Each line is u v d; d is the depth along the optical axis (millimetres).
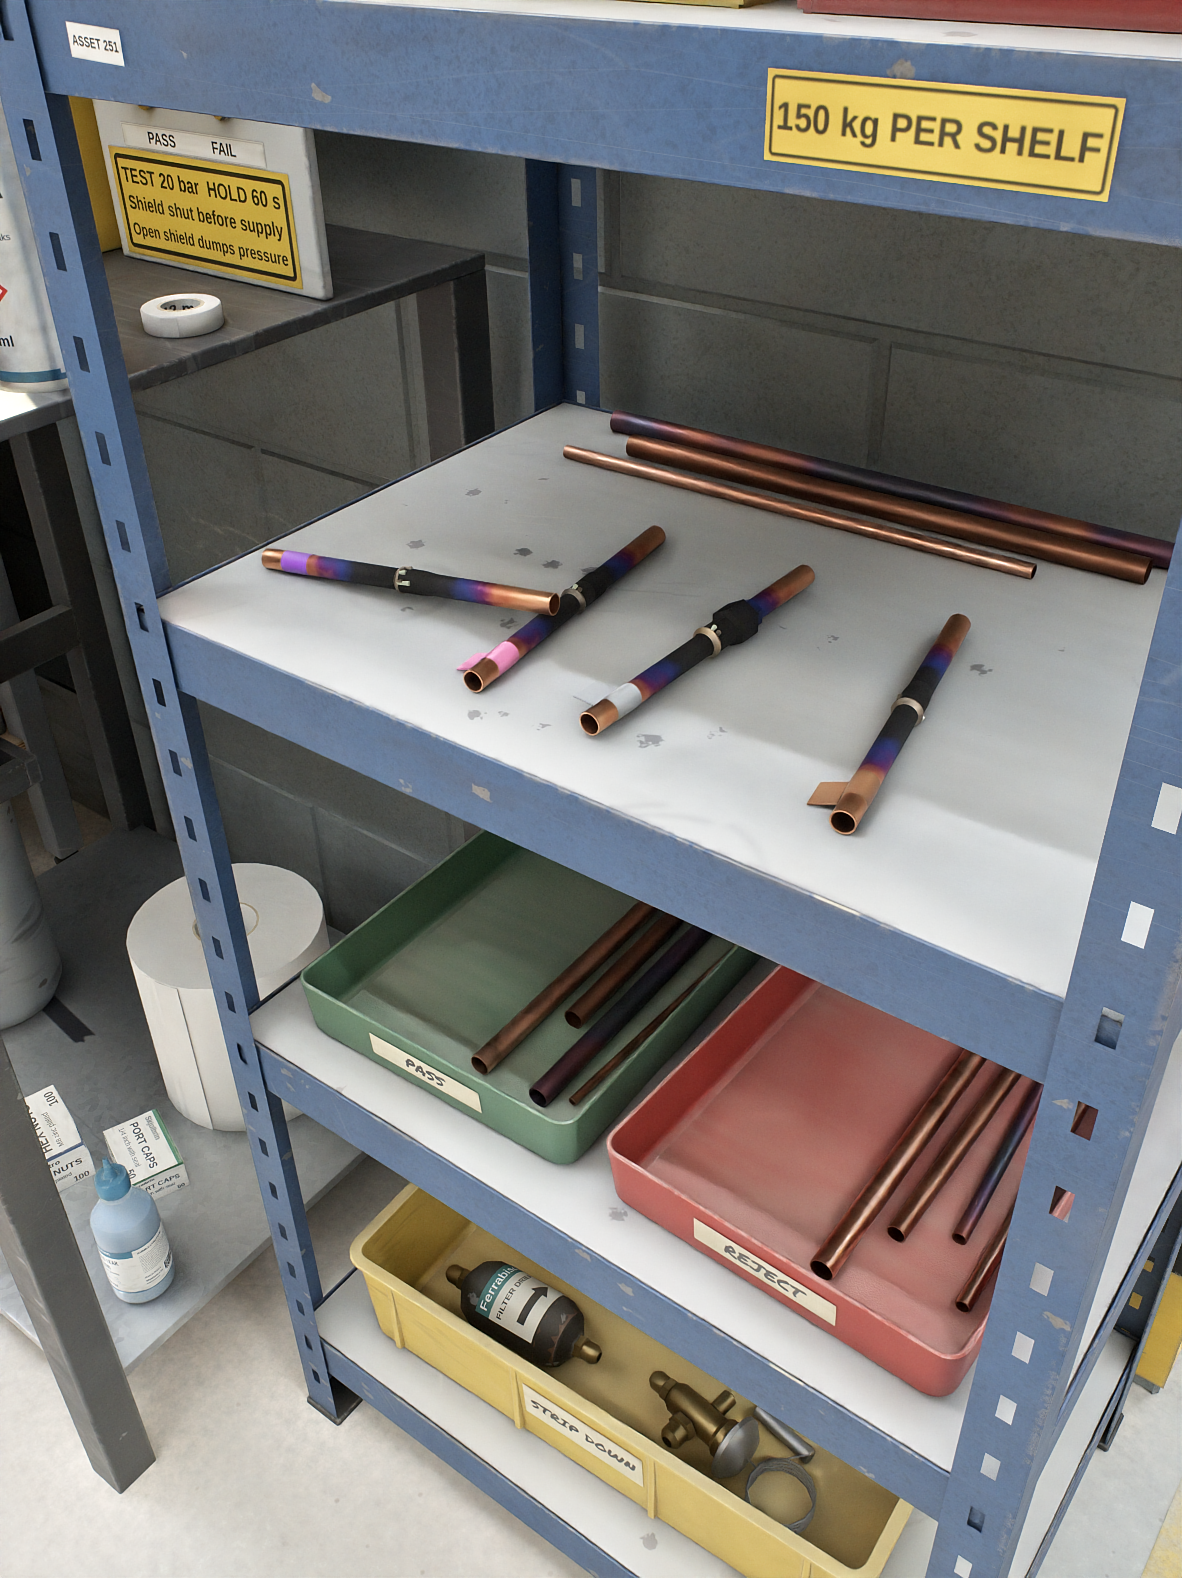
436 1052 978
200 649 788
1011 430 919
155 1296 1245
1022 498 937
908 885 592
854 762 668
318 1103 977
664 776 662
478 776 687
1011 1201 864
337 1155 1378
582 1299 1224
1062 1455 1105
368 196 1161
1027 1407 657
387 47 512
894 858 607
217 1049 1338
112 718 1738
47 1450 1253
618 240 1038
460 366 1083
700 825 630
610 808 640
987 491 950
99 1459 1199
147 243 1049
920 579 822
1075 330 864
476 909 1103
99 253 724
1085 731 686
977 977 552
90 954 1628
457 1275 1206
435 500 931
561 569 843
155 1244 1220
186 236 1018
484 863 1125
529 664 751
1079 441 895
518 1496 1096
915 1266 827
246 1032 987
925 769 662
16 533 1799
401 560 858
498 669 731
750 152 445
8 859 1442
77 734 1963
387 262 1044
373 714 716
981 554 829
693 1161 894
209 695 805
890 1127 914
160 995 1313
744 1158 895
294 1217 1161
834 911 583
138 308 962
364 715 721
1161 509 884
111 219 1079
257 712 783
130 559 783
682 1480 1004
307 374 1312
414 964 1052
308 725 757
